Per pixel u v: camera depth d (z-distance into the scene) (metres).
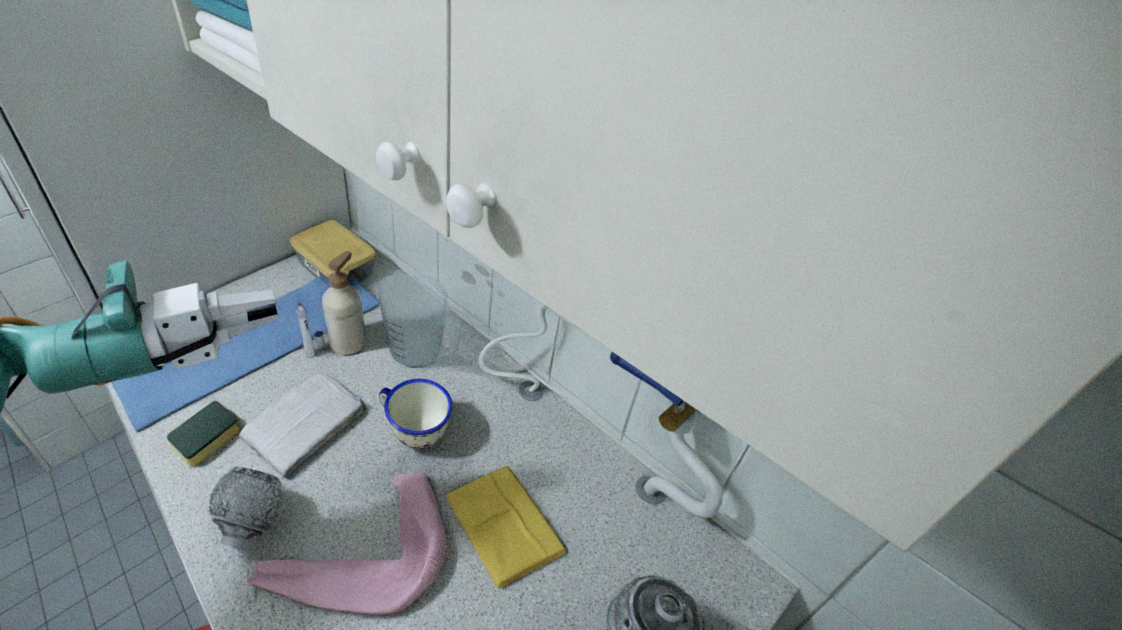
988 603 0.552
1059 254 0.194
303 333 1.032
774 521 0.722
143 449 0.926
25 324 0.589
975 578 0.552
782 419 0.307
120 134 0.974
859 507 0.291
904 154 0.217
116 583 1.622
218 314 0.596
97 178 0.985
